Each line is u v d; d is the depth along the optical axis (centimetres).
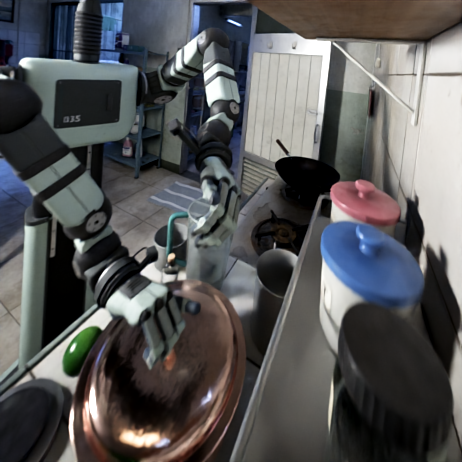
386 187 53.8
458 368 16.3
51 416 33.9
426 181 27.3
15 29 365.4
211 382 33.0
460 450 14.8
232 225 28.5
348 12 22.2
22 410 33.6
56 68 56.4
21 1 368.4
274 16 26.9
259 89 217.3
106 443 27.4
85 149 77.0
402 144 42.2
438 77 27.2
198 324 39.9
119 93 65.6
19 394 35.1
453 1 16.6
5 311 116.4
